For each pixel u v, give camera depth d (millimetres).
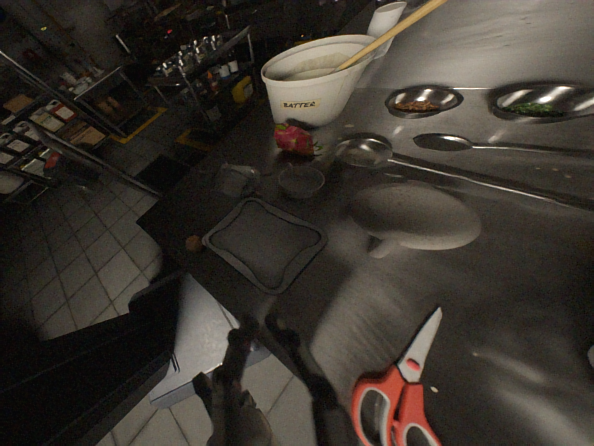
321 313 272
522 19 449
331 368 238
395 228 244
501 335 208
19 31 3174
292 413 658
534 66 371
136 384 533
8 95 3472
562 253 225
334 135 450
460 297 234
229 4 1829
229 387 138
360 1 1286
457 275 246
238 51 2228
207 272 368
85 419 405
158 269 1182
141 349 623
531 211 255
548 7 442
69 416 391
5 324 1375
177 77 1137
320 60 451
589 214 235
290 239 298
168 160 1103
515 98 330
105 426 433
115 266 1320
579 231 230
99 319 1129
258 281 274
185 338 714
